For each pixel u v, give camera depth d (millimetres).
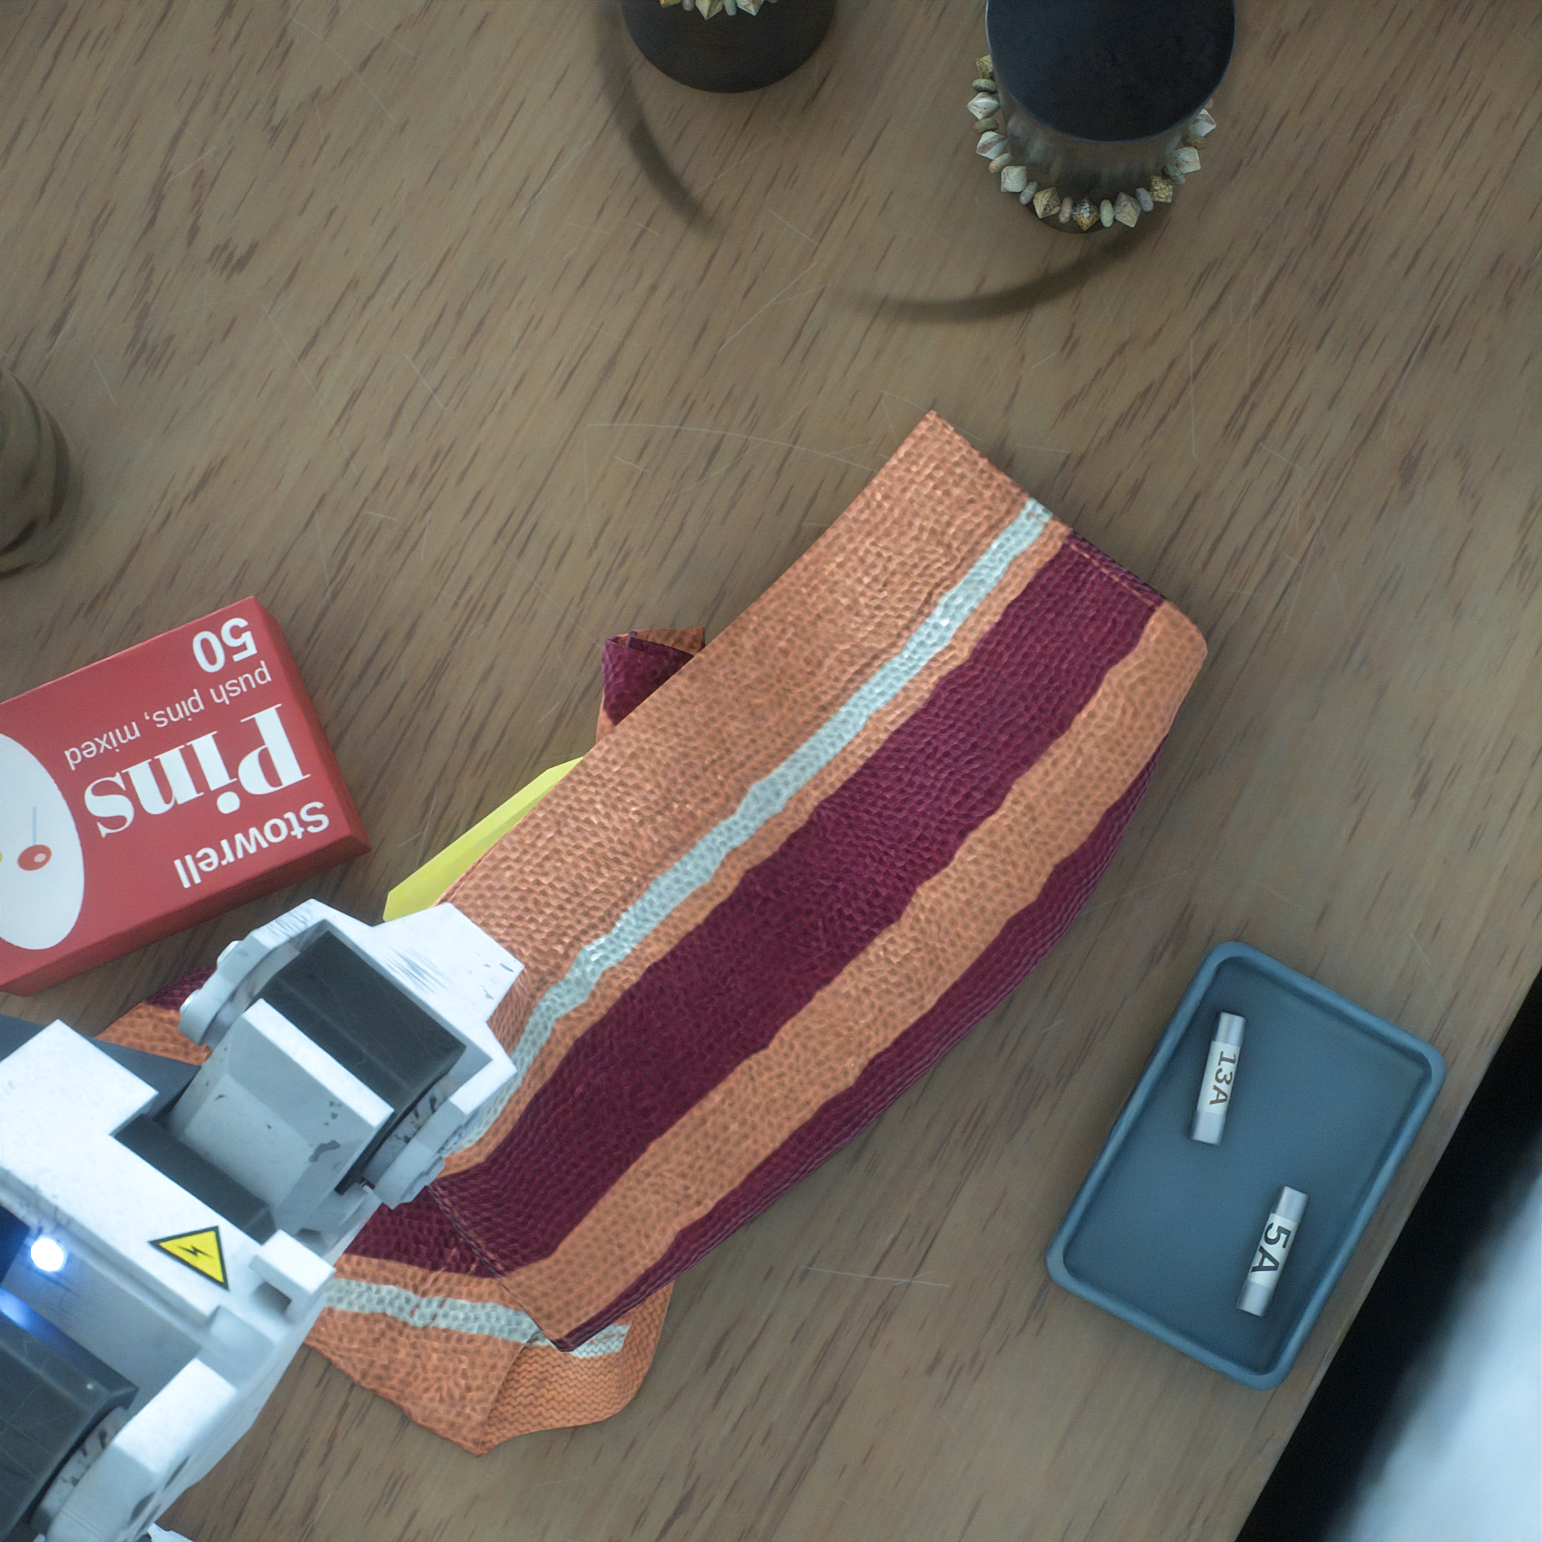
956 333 681
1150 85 593
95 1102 500
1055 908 657
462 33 686
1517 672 677
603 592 679
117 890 647
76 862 647
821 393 681
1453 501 679
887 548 672
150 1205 488
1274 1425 668
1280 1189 663
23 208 684
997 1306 670
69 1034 509
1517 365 681
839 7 686
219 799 648
